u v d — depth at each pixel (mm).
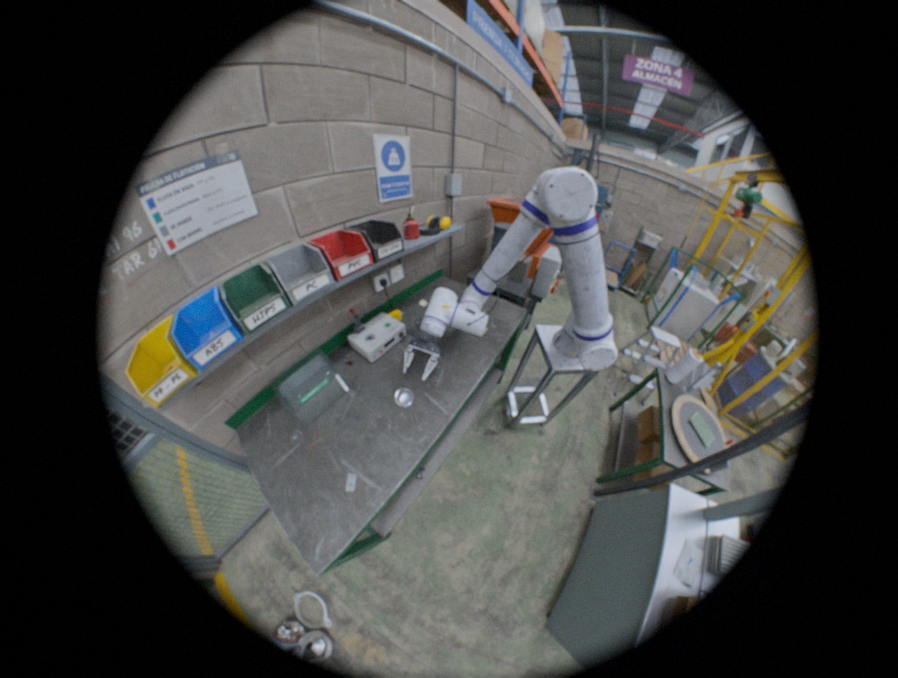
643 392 1716
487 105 949
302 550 342
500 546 900
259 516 762
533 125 1569
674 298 2105
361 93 446
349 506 472
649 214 2606
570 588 585
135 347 189
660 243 2742
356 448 612
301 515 418
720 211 1466
